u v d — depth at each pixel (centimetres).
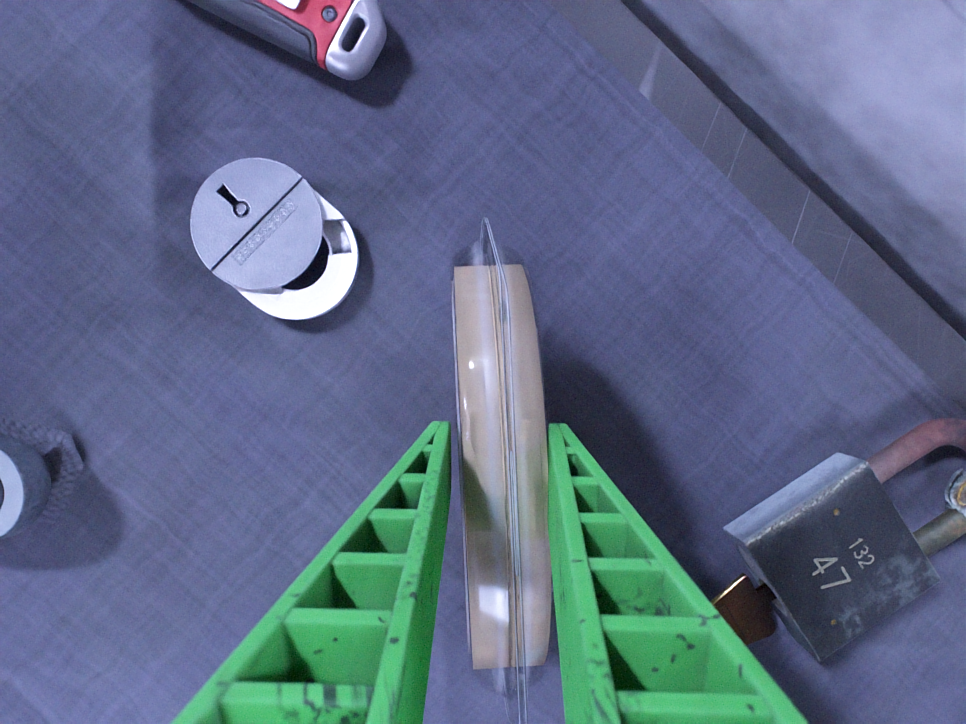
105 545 28.0
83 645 28.2
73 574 28.0
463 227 28.2
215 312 28.0
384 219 28.1
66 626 28.1
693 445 28.8
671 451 28.8
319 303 27.2
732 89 33.7
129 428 28.0
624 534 12.8
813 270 28.8
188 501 28.2
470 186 28.2
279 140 27.8
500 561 16.8
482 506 16.5
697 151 28.4
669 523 28.9
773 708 8.5
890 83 26.0
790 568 26.8
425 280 28.2
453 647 28.8
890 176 30.2
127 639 28.3
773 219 28.8
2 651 28.1
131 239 27.7
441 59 28.0
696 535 29.0
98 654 28.2
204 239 26.6
